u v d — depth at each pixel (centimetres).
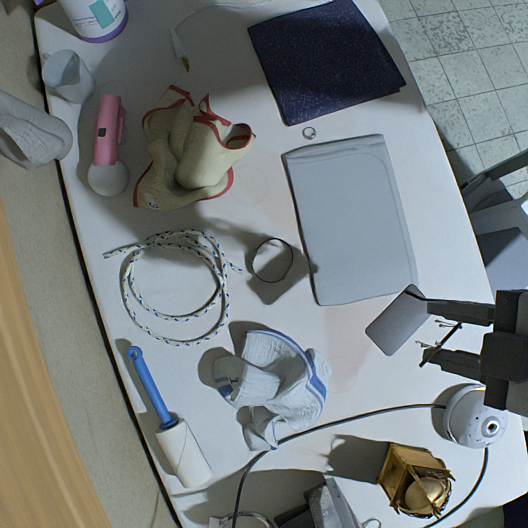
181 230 67.1
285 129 69.5
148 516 59.5
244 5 69.8
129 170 68.8
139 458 65.9
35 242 56.3
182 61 68.2
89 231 68.3
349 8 70.0
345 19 69.8
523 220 68.4
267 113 69.6
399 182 69.3
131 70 69.7
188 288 68.1
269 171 69.1
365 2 70.9
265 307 68.1
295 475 66.8
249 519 66.3
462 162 155.2
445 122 155.9
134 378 67.3
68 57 69.7
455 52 157.6
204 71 69.8
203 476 62.1
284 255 68.5
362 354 67.9
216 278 68.2
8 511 11.8
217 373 66.7
